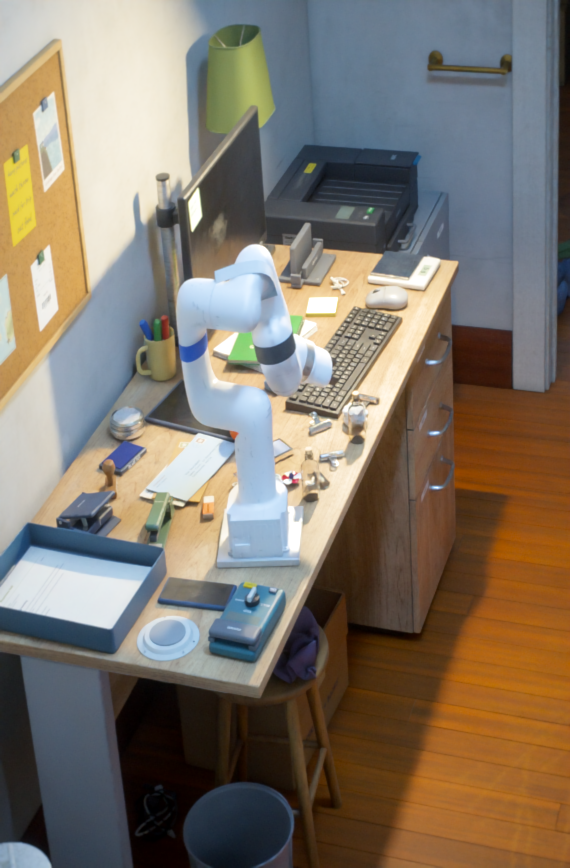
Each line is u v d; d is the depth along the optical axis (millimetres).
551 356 5424
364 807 3983
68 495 3665
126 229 3997
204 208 3846
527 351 5368
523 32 4939
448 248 5158
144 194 4082
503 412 5338
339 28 5144
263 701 3572
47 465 3697
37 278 3543
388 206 4770
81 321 3802
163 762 4159
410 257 4395
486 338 5403
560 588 4596
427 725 4197
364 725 4212
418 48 5088
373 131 5249
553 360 5427
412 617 4418
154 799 4011
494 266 5305
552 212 5217
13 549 3455
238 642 3178
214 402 3337
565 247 6166
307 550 3437
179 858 3896
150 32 4036
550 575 4646
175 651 3198
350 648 4458
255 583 3361
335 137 5301
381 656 4422
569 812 3920
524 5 4904
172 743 4212
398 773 4066
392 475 4252
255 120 4123
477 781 4024
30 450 3613
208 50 4225
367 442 3746
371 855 3858
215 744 4080
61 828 3501
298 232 4670
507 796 3977
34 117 3472
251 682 3119
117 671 3210
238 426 3330
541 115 5026
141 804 4047
